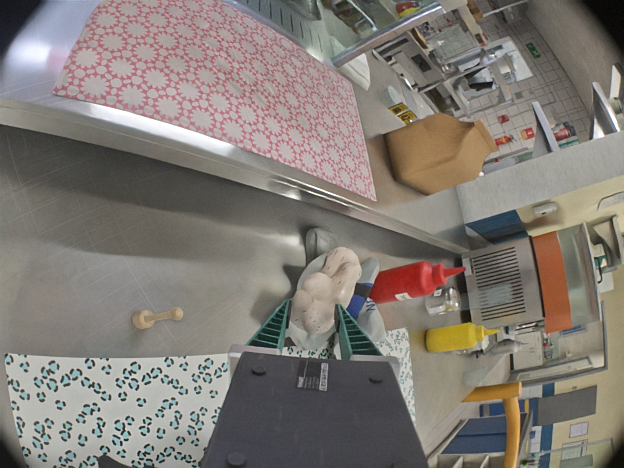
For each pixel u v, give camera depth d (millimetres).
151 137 291
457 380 1039
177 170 431
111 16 254
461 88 3274
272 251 534
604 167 732
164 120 300
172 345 367
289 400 117
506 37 4239
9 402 188
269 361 144
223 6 408
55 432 218
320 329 248
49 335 252
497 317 1142
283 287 533
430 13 493
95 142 273
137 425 297
